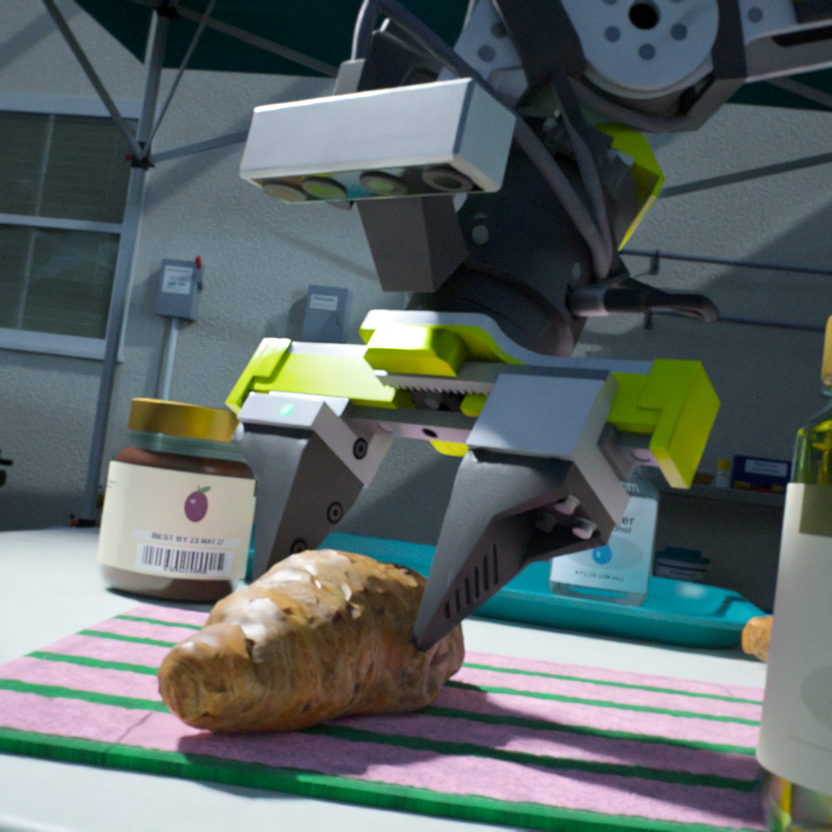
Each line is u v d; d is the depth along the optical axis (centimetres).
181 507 53.4
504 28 39.3
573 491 32.0
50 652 36.6
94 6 301.9
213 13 335.7
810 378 384.4
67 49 444.6
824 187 388.5
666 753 33.8
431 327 36.2
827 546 24.4
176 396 424.6
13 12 450.4
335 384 40.6
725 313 391.2
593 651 56.8
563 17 38.4
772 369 386.9
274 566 34.9
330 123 34.0
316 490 38.6
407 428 38.4
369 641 31.4
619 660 54.8
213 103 431.4
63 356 434.2
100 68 441.3
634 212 42.1
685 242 395.5
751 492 346.5
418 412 38.2
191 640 27.8
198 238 428.1
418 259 35.6
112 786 24.7
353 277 416.0
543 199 39.2
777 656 25.6
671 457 31.7
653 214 398.3
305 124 34.7
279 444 38.7
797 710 24.5
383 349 36.8
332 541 93.8
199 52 335.1
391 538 405.8
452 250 36.3
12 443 435.2
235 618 29.7
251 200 425.5
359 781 26.5
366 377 40.0
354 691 30.9
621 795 28.3
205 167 429.9
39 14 448.1
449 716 35.2
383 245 36.2
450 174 31.5
